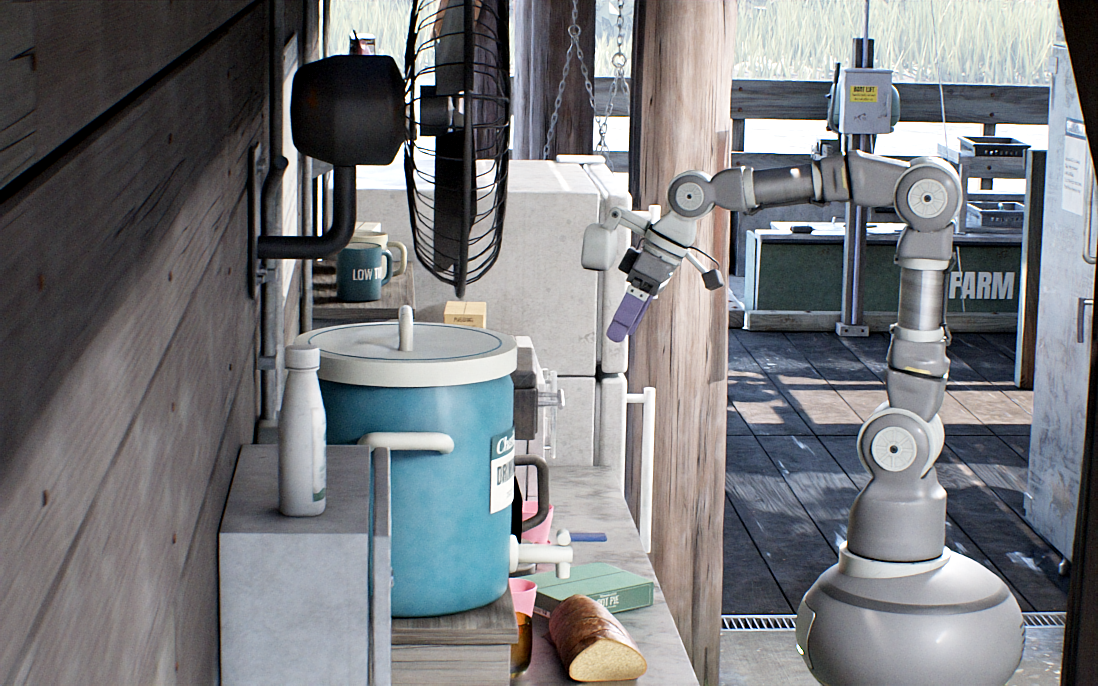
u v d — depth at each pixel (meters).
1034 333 10.001
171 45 1.558
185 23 1.666
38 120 0.957
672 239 3.361
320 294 4.165
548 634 3.591
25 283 0.927
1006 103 14.817
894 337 3.361
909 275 3.333
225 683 2.052
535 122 8.946
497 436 3.000
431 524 2.959
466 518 2.981
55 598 1.016
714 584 5.575
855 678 3.337
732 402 9.652
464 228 2.372
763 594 6.949
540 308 4.623
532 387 3.763
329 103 2.452
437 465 2.947
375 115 2.455
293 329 3.783
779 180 3.333
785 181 3.331
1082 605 1.877
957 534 7.660
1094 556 1.855
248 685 2.054
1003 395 9.897
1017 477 8.454
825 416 9.413
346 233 2.524
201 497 1.854
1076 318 6.695
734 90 14.665
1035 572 7.229
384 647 2.057
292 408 2.066
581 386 4.660
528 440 4.160
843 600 3.367
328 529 2.046
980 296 11.560
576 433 4.677
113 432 1.239
